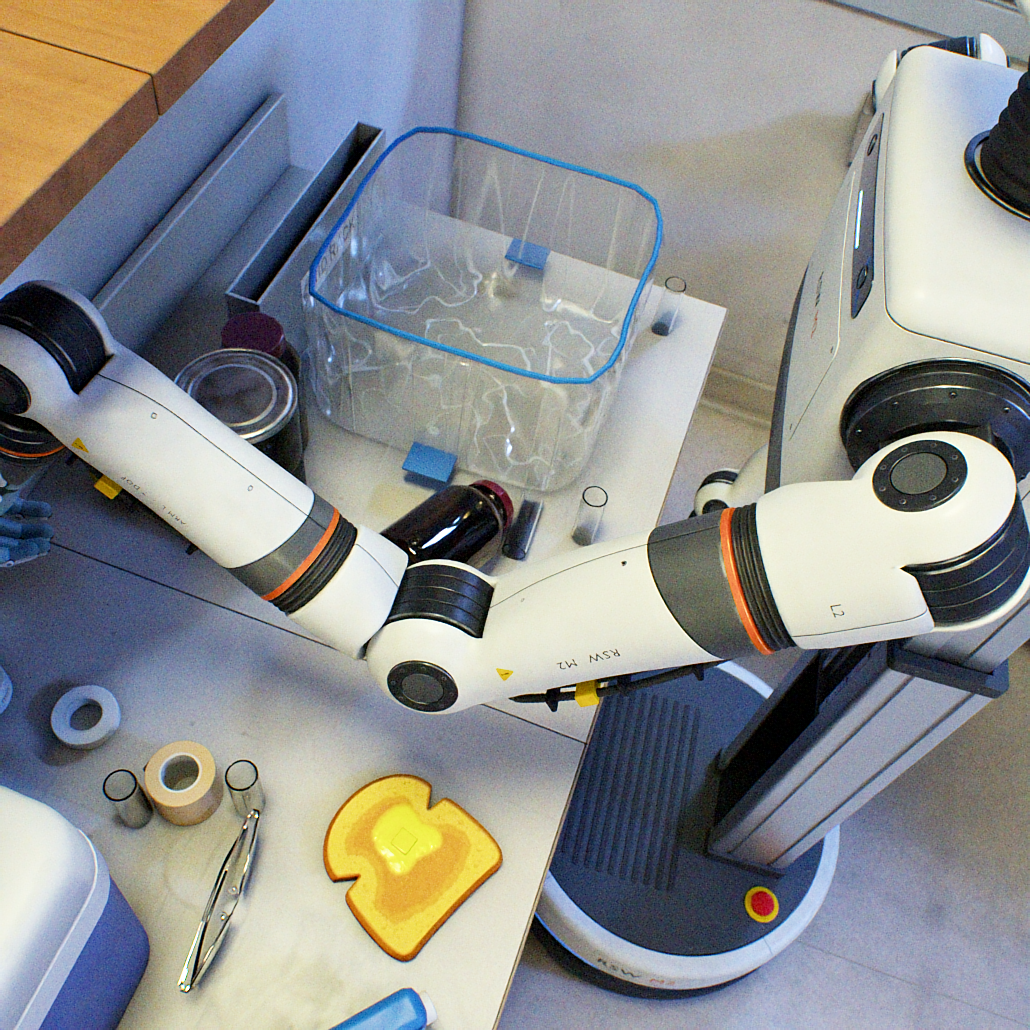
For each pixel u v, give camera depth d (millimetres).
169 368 1081
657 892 1469
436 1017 721
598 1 1718
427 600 665
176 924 781
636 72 1795
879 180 660
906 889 1777
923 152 629
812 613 565
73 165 442
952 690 977
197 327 1117
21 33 483
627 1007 1620
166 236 1055
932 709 1014
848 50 1640
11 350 561
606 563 624
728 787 1557
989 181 618
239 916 789
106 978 669
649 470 1080
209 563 957
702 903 1467
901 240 589
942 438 554
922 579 542
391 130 1659
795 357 776
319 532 643
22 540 759
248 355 843
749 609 582
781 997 1654
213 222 1142
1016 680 2038
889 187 630
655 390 1144
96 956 632
